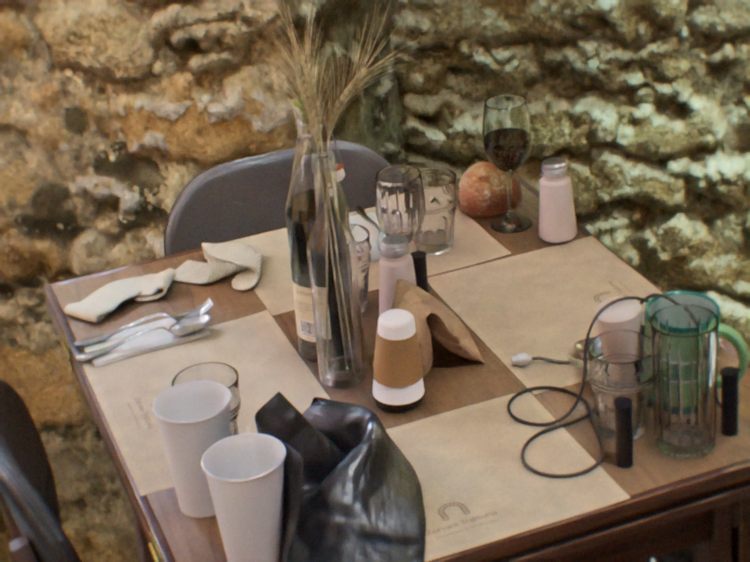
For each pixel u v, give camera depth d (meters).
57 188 2.992
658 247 3.394
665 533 1.994
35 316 3.106
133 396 2.170
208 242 2.742
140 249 3.006
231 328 2.318
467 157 3.411
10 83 2.937
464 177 2.593
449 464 1.956
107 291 2.432
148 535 1.920
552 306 2.290
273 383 2.167
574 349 2.176
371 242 2.523
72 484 3.214
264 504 1.749
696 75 3.276
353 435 1.929
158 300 2.418
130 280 2.472
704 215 3.385
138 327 2.341
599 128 3.315
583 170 3.376
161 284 2.415
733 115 3.295
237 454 1.809
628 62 3.296
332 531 1.821
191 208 2.722
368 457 1.872
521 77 3.338
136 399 2.162
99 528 3.254
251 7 2.810
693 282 3.419
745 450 1.927
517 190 2.582
